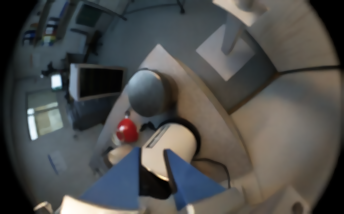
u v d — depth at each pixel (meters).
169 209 0.349
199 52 1.040
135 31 1.290
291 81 0.409
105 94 1.297
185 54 1.118
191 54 1.092
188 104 0.319
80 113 1.267
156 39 1.202
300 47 0.207
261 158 0.289
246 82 0.926
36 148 0.495
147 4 1.084
